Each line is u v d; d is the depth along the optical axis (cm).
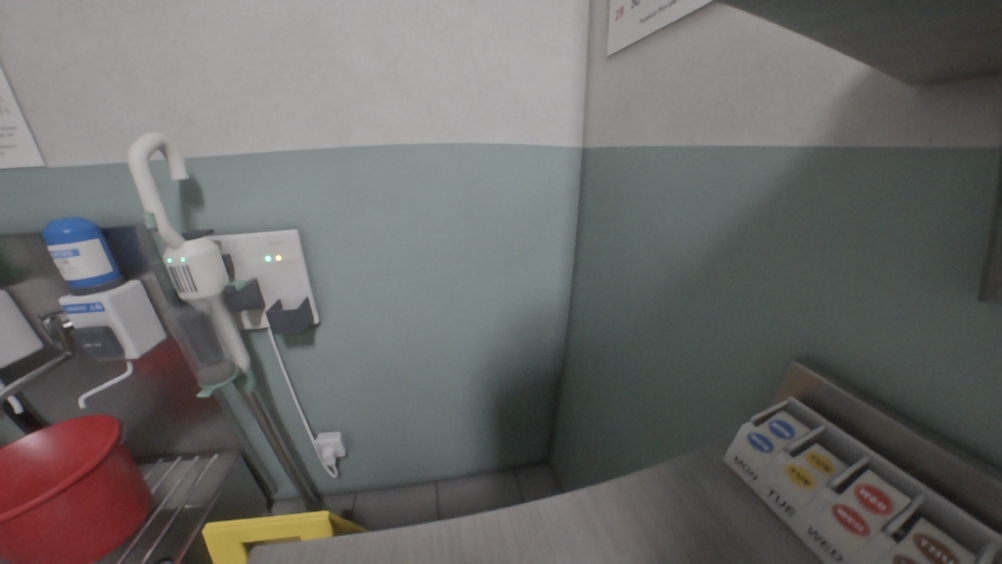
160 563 61.2
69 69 39.3
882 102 18.8
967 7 8.7
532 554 18.9
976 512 13.8
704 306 40.2
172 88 45.2
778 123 27.1
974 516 13.8
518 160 68.7
